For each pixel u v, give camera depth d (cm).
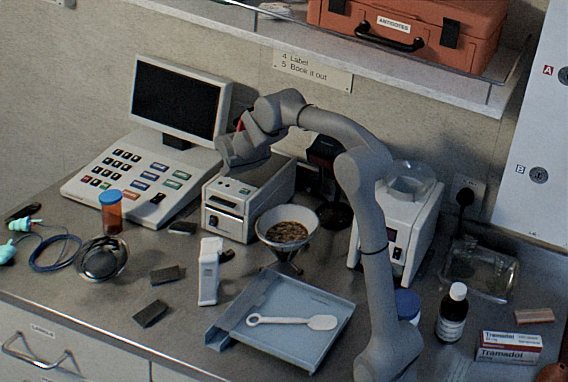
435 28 103.0
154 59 135.8
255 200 122.9
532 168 99.4
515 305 126.6
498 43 115.8
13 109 163.9
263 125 100.0
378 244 91.9
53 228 118.2
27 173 172.1
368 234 91.2
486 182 136.1
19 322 107.9
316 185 145.4
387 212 119.4
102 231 120.2
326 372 103.2
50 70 155.4
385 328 94.4
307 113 95.5
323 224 134.8
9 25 153.1
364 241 91.7
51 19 149.0
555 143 96.8
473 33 102.0
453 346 113.8
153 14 141.1
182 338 103.1
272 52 137.0
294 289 115.4
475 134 132.2
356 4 104.9
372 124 137.7
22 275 107.3
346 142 92.9
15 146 169.2
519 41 121.8
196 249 121.3
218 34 138.8
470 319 120.6
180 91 134.9
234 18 106.7
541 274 136.8
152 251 118.4
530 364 113.4
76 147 163.5
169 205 126.4
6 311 107.6
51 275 108.6
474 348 114.5
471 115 130.7
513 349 111.3
